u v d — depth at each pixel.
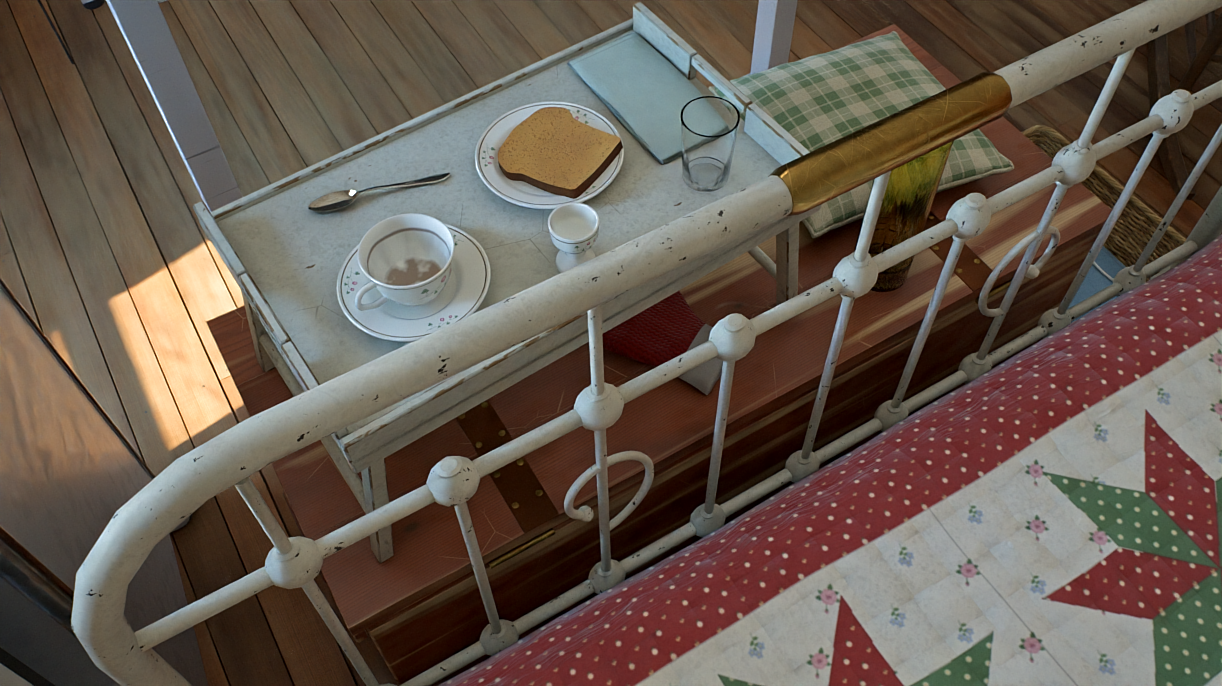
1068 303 1.360
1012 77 0.864
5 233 2.106
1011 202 1.032
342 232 1.098
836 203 1.349
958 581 1.019
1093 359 1.154
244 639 1.625
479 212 1.112
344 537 0.832
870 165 0.817
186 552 1.708
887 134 0.823
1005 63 2.356
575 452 1.212
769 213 0.795
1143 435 1.108
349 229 1.101
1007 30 2.420
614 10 2.479
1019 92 0.866
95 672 1.203
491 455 0.871
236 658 1.608
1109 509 1.061
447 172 1.146
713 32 2.430
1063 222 1.401
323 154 2.221
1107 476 1.082
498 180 1.118
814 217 1.348
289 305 1.045
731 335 0.923
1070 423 1.110
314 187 1.135
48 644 1.118
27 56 2.412
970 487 1.071
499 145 1.153
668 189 1.127
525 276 1.062
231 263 1.028
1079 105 2.276
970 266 1.359
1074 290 1.338
